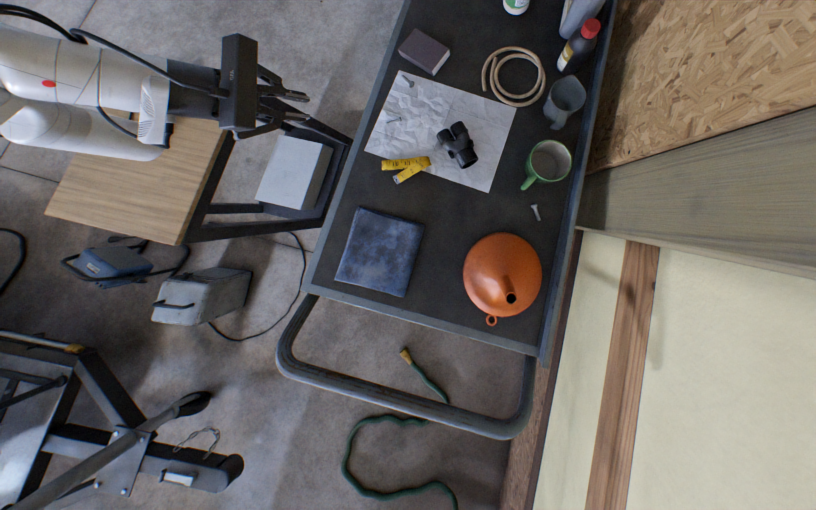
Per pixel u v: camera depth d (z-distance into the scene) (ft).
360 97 5.149
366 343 4.370
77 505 3.942
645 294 1.989
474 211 2.002
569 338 3.054
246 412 4.177
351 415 4.183
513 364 4.333
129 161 2.305
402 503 3.982
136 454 3.343
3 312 4.405
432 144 2.092
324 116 5.072
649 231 1.373
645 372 1.810
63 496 3.287
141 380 4.244
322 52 5.315
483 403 4.229
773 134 0.878
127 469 3.313
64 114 1.766
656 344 1.777
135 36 5.342
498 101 2.164
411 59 2.154
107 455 3.116
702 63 1.245
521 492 3.272
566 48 1.958
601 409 2.154
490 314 1.860
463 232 1.973
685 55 1.388
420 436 4.140
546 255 1.949
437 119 2.130
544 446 2.985
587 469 2.150
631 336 2.024
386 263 1.910
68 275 4.518
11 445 3.348
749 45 1.013
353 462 4.070
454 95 2.168
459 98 2.164
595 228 2.000
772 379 1.117
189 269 4.553
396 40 2.266
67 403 3.525
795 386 1.041
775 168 0.845
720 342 1.367
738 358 1.265
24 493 3.295
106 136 1.962
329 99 5.136
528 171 1.902
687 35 1.414
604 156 2.073
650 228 1.372
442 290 1.899
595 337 2.526
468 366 4.322
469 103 2.157
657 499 1.489
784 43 0.880
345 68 5.257
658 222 1.323
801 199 0.755
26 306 4.424
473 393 4.253
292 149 4.116
